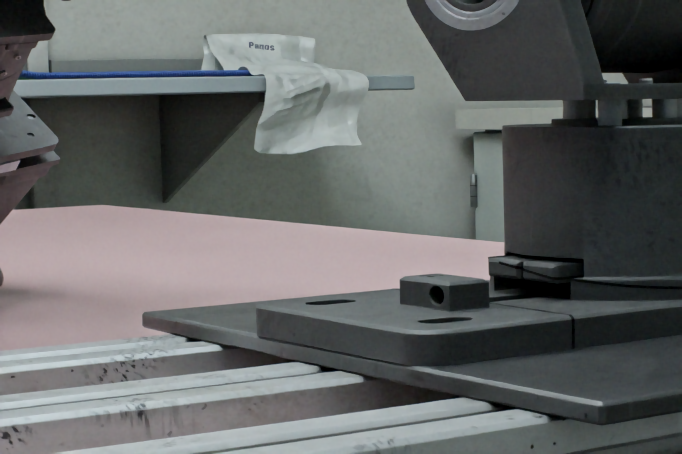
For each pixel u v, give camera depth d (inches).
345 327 15.76
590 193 16.80
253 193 76.74
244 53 69.97
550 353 15.52
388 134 80.75
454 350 15.00
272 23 76.53
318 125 67.34
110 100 72.24
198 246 40.60
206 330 17.94
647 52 17.82
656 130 16.62
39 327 26.54
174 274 34.24
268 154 77.02
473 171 83.90
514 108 81.34
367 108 79.93
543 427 13.45
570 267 16.91
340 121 67.74
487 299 16.45
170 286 32.06
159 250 39.72
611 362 14.91
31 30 26.27
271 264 35.92
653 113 17.41
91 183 72.07
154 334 25.55
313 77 66.33
